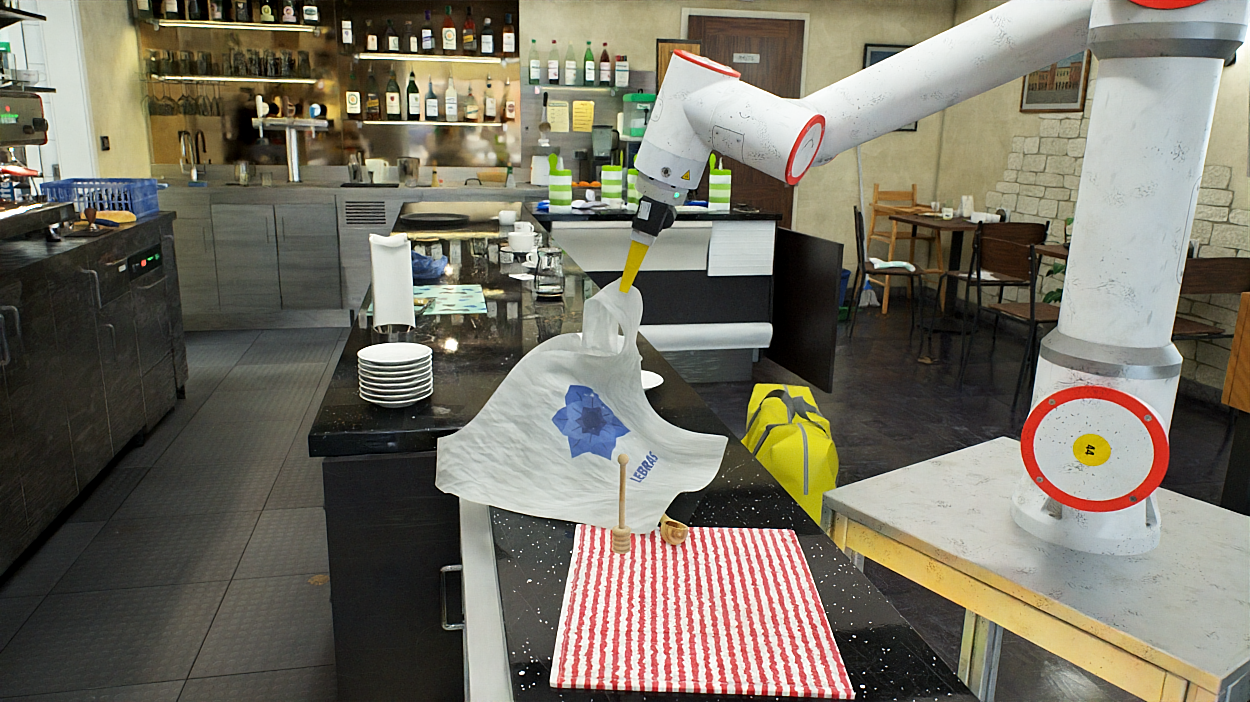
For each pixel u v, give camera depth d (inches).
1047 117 228.75
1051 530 37.16
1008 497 41.65
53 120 191.69
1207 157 181.90
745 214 176.52
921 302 226.97
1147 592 33.40
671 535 37.60
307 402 171.89
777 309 191.06
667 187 40.15
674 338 179.91
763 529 39.80
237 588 104.56
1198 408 179.76
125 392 137.92
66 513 122.06
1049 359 31.98
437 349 69.73
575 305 87.11
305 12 227.38
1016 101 241.21
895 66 37.90
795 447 118.81
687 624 32.19
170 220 160.80
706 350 188.76
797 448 118.73
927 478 43.68
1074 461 31.33
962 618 101.42
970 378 197.63
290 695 85.65
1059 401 31.17
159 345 155.17
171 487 132.06
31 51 188.91
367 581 52.81
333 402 56.48
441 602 53.19
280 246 222.27
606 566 36.22
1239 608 32.43
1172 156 28.70
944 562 36.52
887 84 37.97
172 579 106.30
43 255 112.04
